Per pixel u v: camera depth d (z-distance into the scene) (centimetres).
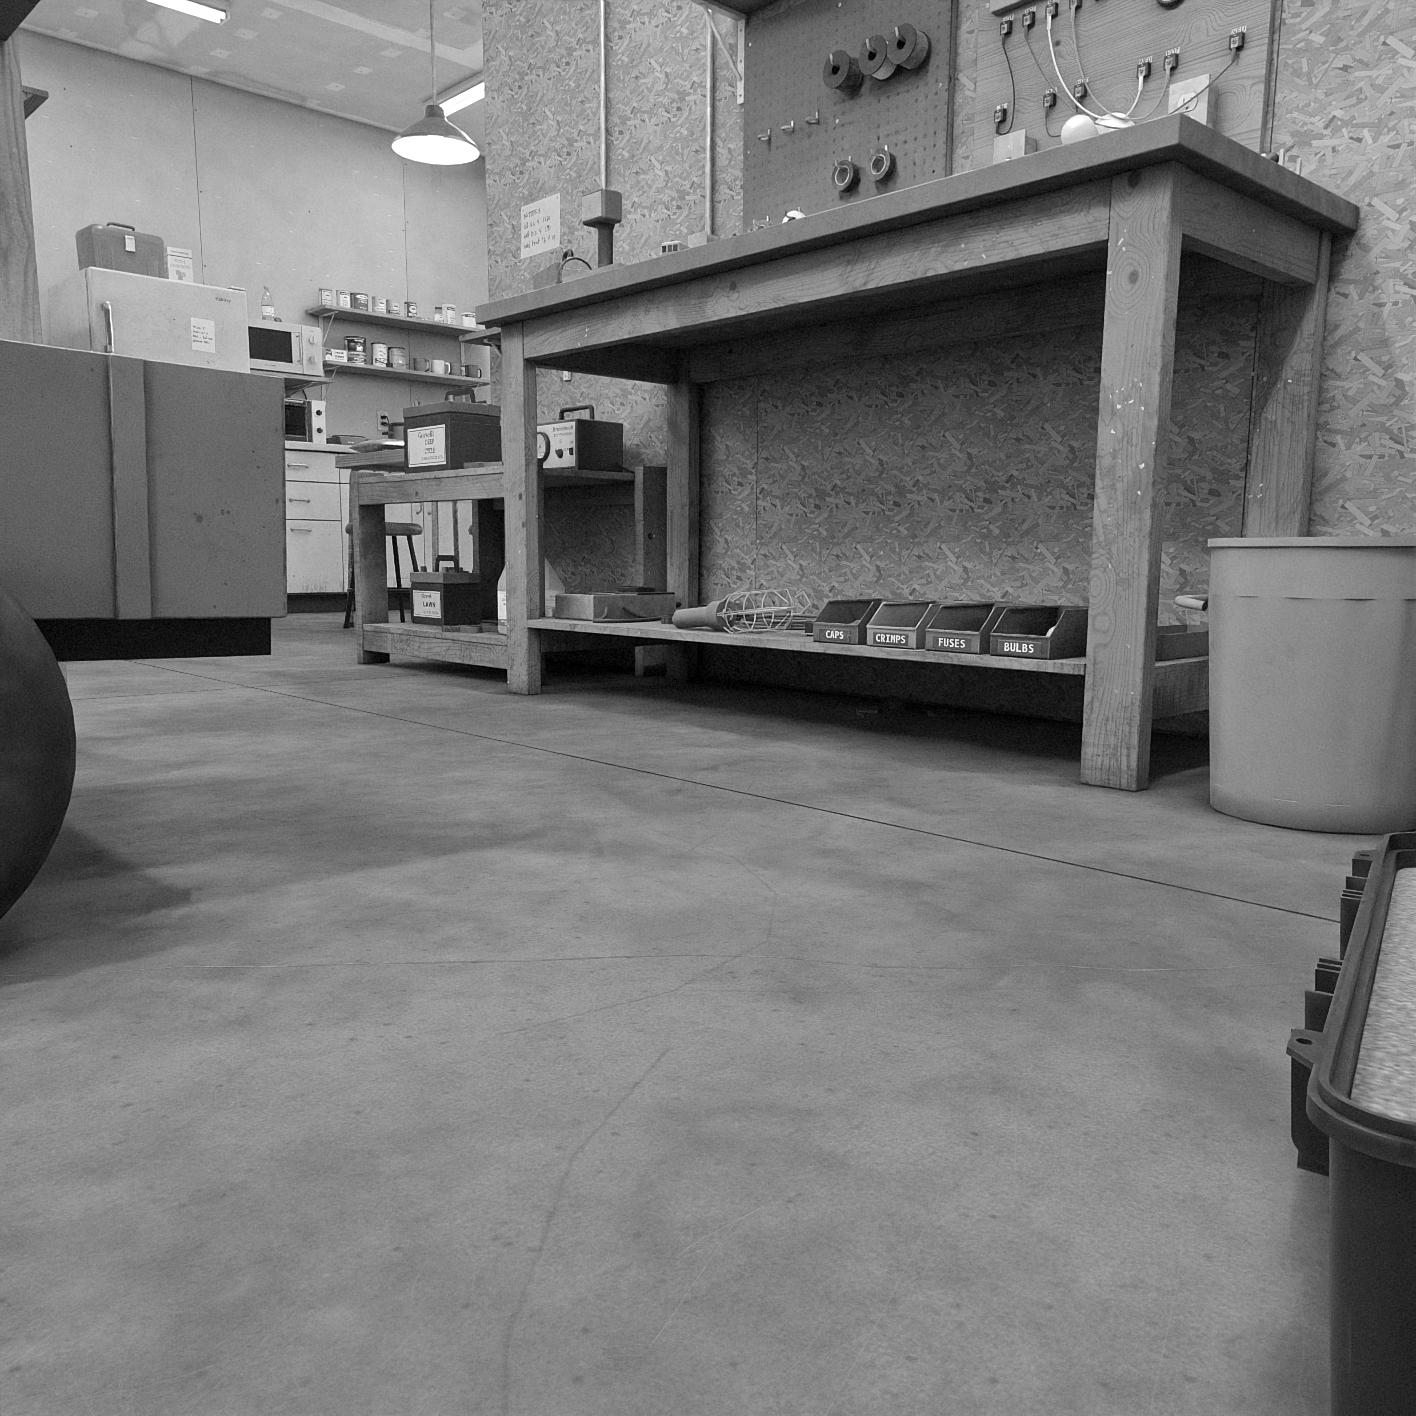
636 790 170.1
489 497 299.9
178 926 107.8
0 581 104.4
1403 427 192.9
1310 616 143.2
